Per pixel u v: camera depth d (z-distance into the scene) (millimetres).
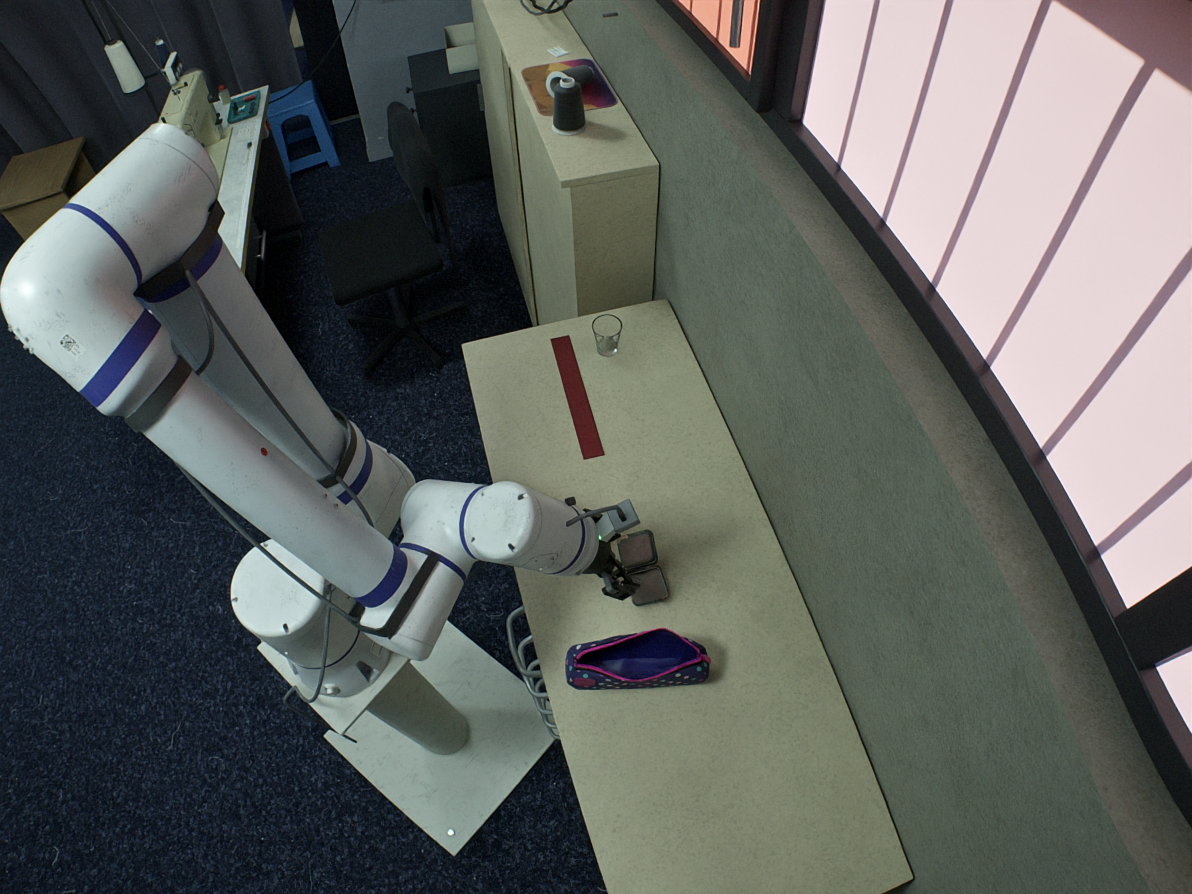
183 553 2207
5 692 1879
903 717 889
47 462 2398
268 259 2999
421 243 2323
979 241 673
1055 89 497
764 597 1172
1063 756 552
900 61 696
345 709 1124
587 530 948
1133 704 530
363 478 1009
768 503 1247
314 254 3004
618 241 1482
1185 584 460
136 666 1971
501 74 1817
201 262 666
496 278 2895
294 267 2962
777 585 1183
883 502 840
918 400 737
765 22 863
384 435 2478
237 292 730
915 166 741
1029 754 607
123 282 575
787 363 1025
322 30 3103
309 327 2762
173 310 675
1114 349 524
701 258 1269
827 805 980
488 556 852
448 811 1790
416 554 884
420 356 2672
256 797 1779
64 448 2437
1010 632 624
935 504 725
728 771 1015
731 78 1025
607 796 996
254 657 2023
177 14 2796
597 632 1140
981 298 697
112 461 2407
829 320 866
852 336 820
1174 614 474
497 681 2004
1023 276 622
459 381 2607
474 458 2429
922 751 846
